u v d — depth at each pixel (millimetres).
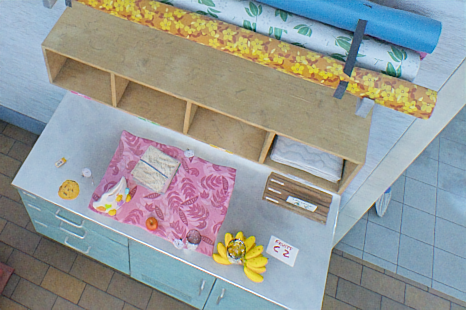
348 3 1542
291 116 1943
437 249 3225
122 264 2885
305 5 1572
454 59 1728
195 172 2641
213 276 2347
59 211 2634
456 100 1856
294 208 2504
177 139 2759
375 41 1568
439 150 3655
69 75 2377
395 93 1479
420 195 3445
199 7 1673
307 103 1980
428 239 3263
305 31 1587
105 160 2678
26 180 2605
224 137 2185
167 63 2092
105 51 2127
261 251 2341
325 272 2344
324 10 1559
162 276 2730
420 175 3535
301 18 1619
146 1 1679
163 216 2497
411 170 3557
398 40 1518
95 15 2251
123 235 2452
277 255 2387
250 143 2169
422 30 1489
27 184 2592
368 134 1898
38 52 2848
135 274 2927
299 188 2517
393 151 2213
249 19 1631
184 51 2132
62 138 2755
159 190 2570
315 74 1537
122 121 2824
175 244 2402
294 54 1553
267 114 1947
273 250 2401
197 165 2665
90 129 2791
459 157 3623
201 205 2533
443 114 1933
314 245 2419
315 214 2480
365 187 2500
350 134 1898
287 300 2269
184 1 1685
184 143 2745
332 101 1987
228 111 1953
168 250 2398
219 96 1995
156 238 2431
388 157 2257
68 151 2708
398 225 3317
